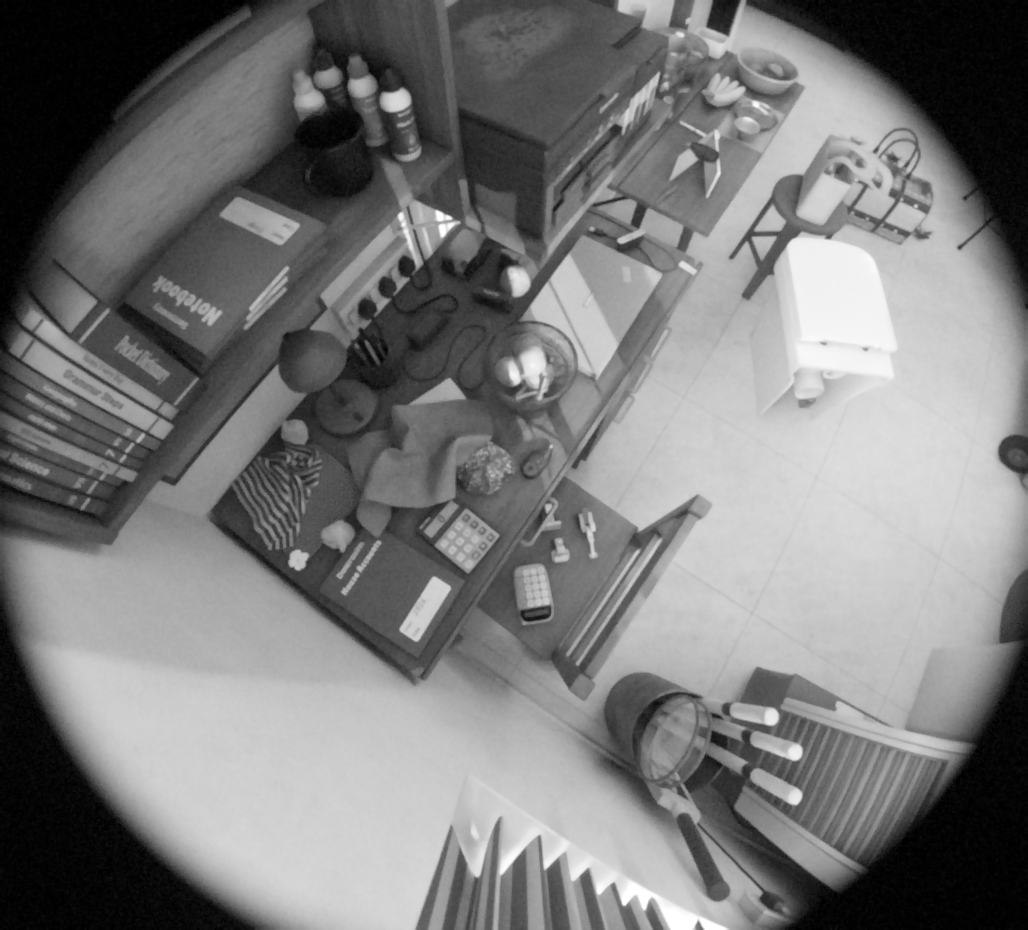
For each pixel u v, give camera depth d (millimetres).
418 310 1089
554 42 625
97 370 388
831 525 1681
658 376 1868
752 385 1856
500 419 1004
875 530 1673
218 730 360
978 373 1884
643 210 1737
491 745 814
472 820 608
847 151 1469
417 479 893
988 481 1728
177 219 556
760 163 2249
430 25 460
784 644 1557
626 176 1227
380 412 1010
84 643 326
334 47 556
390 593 881
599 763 1228
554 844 598
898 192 1876
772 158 2264
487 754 754
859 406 1829
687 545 1664
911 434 1792
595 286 1078
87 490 440
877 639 1553
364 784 434
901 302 1992
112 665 332
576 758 1123
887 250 2087
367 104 561
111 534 466
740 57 1336
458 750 690
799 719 1117
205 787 287
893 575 1621
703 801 1408
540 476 965
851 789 822
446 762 617
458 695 1003
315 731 471
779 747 876
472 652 1559
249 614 648
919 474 1739
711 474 1744
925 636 1549
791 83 1291
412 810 444
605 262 1099
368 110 569
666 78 1198
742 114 1310
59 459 392
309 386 719
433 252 1144
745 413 1819
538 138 556
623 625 764
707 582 1625
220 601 616
